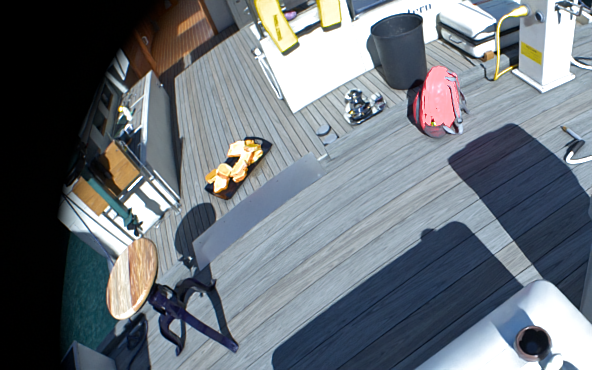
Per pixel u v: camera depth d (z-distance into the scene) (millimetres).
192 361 1604
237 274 1815
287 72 2050
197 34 3339
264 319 1713
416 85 2372
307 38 1955
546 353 950
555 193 2003
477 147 2138
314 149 2169
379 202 1985
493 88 2364
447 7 2343
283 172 2097
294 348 1657
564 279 1804
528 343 1023
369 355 1653
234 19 3089
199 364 1600
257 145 2117
